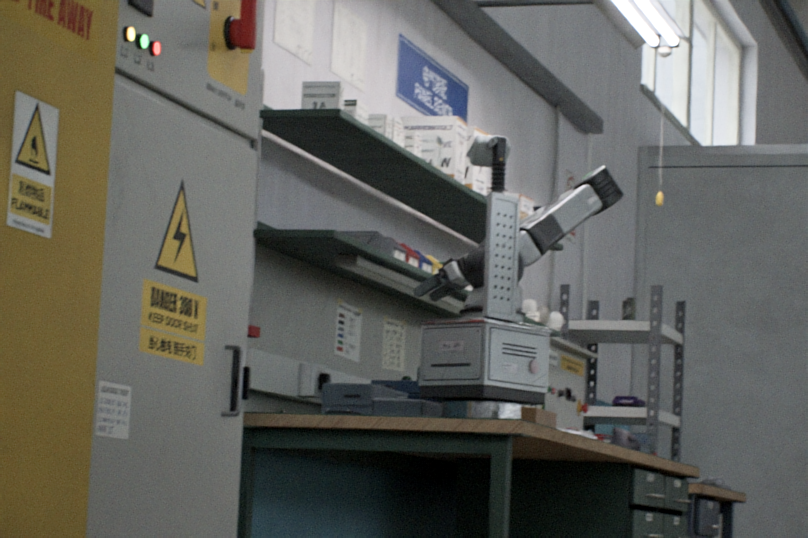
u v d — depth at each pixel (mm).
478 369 5238
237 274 4705
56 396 3500
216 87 4592
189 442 4465
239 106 4714
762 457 10008
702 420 10110
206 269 4543
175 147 4387
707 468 10075
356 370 6300
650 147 10343
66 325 3532
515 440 5512
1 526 3329
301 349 5868
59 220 3506
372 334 6435
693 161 10277
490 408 5291
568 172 9016
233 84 4681
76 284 3565
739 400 10072
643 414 8604
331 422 5301
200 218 4511
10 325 3352
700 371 10141
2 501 3331
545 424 5753
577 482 6560
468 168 6573
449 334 5308
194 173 4479
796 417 9987
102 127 3653
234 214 4686
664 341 9041
